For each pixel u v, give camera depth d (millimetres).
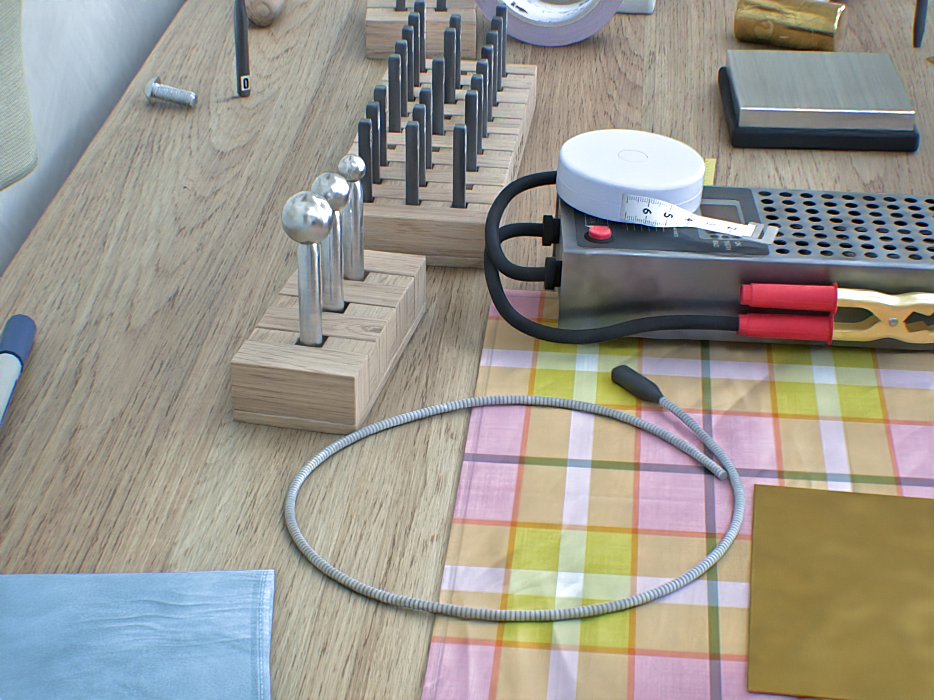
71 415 889
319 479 844
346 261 941
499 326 965
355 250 937
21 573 781
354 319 907
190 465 853
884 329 923
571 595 769
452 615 755
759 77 1205
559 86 1256
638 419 880
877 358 941
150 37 1431
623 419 883
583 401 902
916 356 943
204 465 853
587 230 941
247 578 774
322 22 1358
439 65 1096
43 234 1055
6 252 1122
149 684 714
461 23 1285
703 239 938
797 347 949
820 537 803
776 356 941
